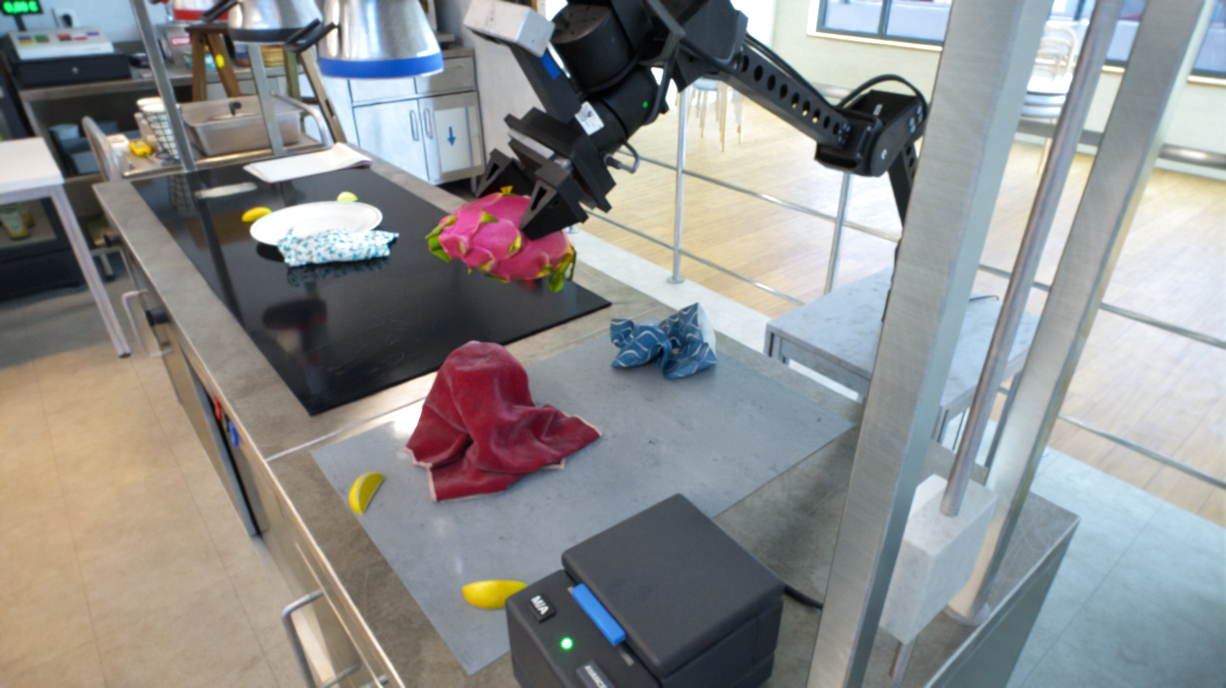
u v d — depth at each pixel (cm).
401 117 401.9
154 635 172.6
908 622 54.2
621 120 58.9
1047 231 41.9
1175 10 42.4
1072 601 182.5
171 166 200.8
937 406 39.0
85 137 343.9
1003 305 45.0
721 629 53.8
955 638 67.6
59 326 307.2
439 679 63.7
